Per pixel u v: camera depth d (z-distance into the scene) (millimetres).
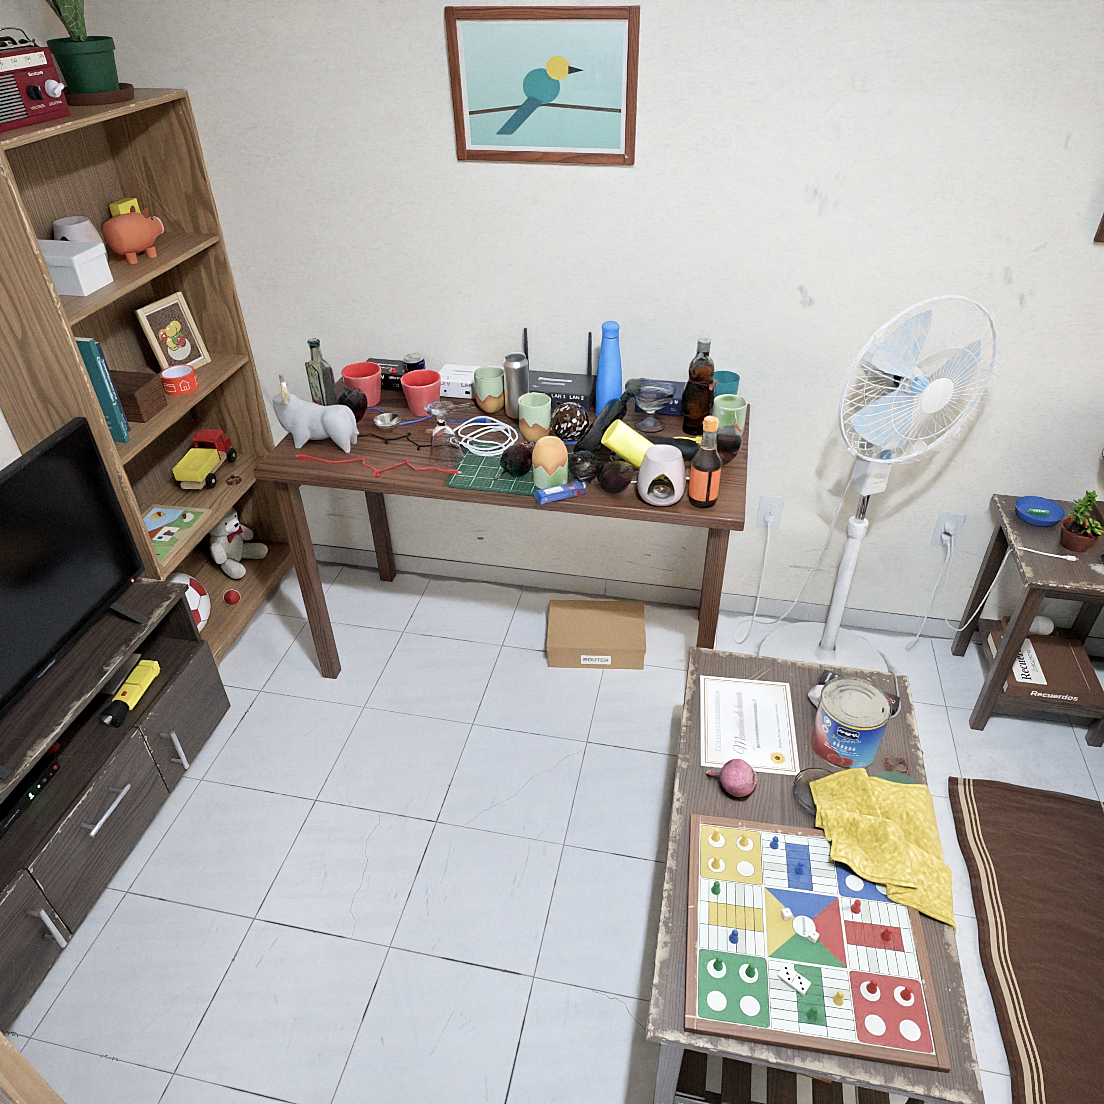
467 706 2423
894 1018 1307
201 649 2195
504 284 2245
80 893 1843
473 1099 1610
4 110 1674
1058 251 1920
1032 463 2233
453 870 2002
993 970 1780
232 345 2517
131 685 2032
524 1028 1712
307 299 2396
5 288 1779
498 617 2733
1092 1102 1583
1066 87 1736
